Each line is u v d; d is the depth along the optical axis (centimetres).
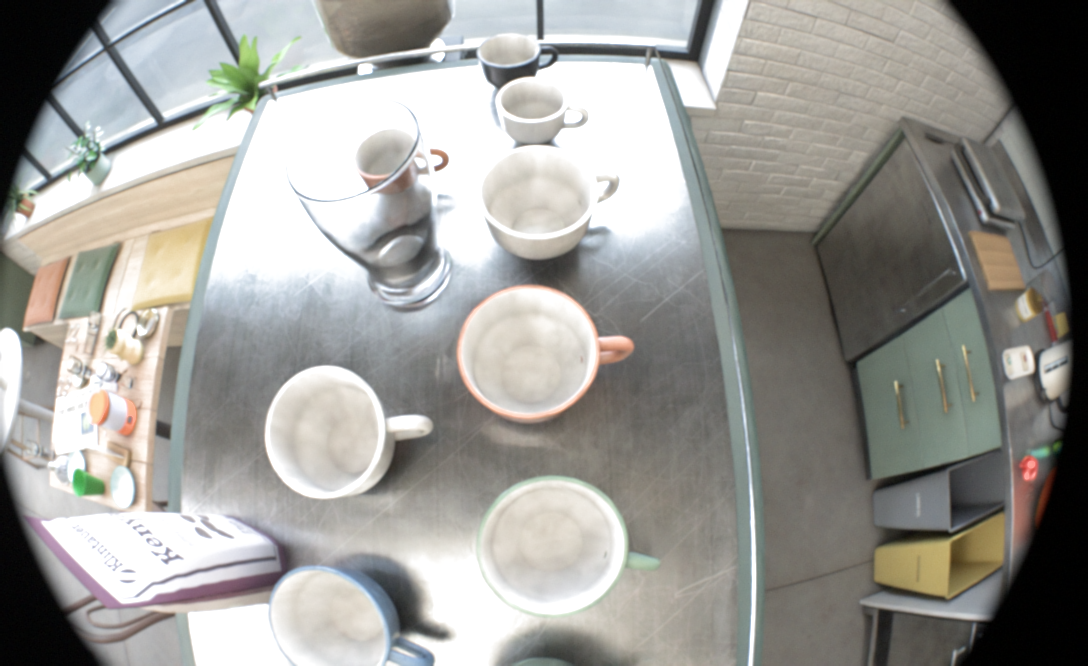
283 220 41.7
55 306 149.7
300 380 30.2
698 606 29.9
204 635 28.6
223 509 32.7
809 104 123.5
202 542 23.6
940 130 111.8
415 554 31.9
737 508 32.5
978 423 92.1
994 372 84.7
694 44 128.5
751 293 188.8
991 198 89.8
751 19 96.6
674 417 34.8
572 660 28.9
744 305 187.1
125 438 98.8
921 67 94.2
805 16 91.1
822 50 101.2
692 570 30.9
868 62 100.4
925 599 109.8
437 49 44.9
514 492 27.5
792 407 172.3
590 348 31.3
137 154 135.4
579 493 29.7
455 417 35.2
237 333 37.9
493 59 44.9
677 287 38.2
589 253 39.4
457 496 33.3
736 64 113.2
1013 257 92.4
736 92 123.9
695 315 37.4
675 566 31.1
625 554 26.0
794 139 140.8
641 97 45.7
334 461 33.6
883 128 126.2
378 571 31.4
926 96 105.1
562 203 39.3
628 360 36.3
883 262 142.3
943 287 109.3
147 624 87.3
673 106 45.5
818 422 169.7
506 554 30.2
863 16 84.6
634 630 29.6
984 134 110.6
